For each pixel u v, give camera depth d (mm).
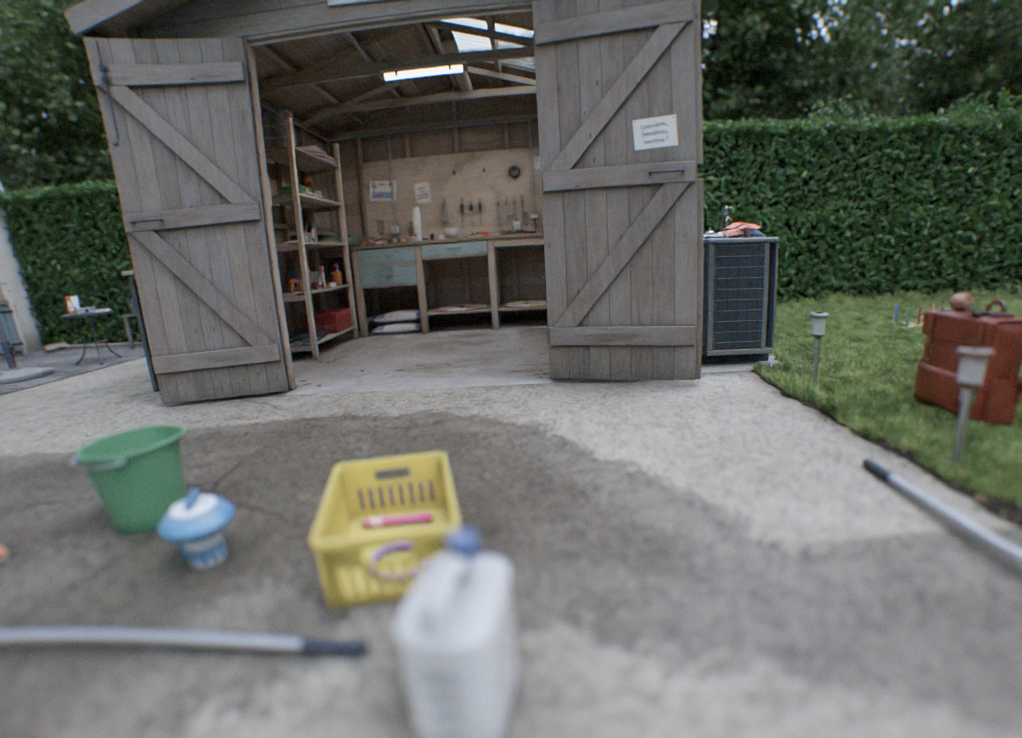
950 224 5154
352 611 945
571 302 2465
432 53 3633
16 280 5720
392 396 2529
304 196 3453
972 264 5228
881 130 4948
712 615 872
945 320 1740
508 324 4804
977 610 811
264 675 780
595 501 1344
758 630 821
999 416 1578
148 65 2141
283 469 1667
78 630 837
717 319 2637
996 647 735
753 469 1452
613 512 1279
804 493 1279
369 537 918
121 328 5980
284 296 3522
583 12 2085
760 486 1343
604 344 2449
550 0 2109
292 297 3525
